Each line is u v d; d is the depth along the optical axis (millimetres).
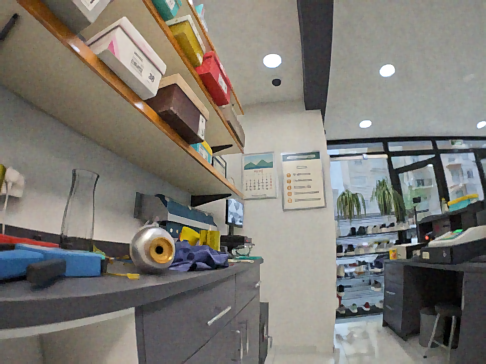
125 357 258
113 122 526
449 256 852
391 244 2034
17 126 353
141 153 731
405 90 1757
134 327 271
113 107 461
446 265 863
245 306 910
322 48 1310
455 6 733
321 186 1832
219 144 1376
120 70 374
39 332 126
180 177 997
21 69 268
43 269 156
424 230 1838
